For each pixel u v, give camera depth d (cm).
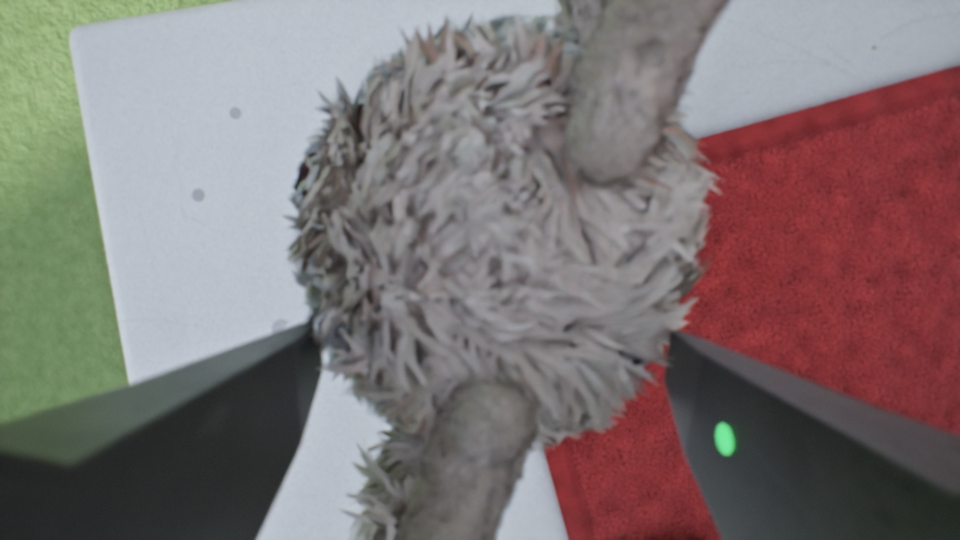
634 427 23.7
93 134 24.2
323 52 23.5
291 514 25.1
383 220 9.0
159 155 24.1
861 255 22.7
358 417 24.6
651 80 7.7
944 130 22.1
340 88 10.3
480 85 9.4
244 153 23.9
